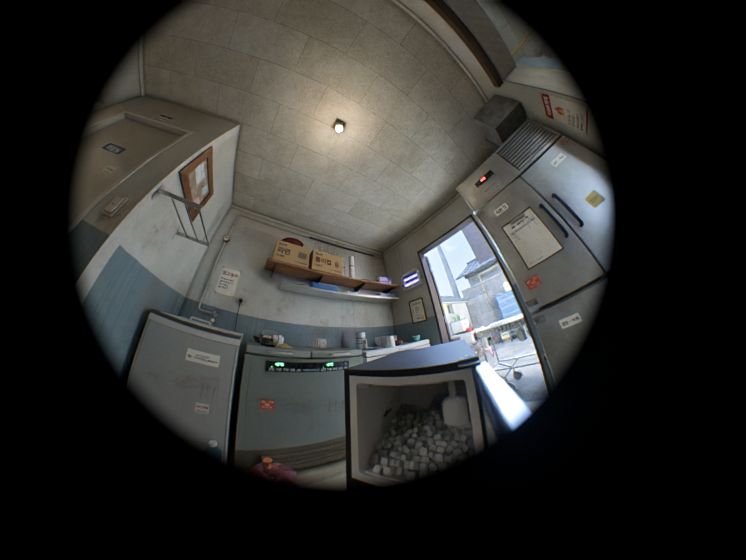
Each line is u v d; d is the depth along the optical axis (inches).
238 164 58.71
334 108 45.30
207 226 51.58
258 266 65.32
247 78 34.94
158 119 26.83
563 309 11.74
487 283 141.66
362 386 12.38
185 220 34.31
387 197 74.94
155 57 20.16
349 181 68.05
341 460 16.20
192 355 20.05
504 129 30.04
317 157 59.16
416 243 89.56
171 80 28.05
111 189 13.00
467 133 48.20
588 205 11.29
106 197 12.08
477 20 13.47
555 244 16.43
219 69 30.70
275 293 61.97
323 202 76.95
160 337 18.02
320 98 42.61
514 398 2.30
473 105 39.62
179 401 12.40
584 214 11.92
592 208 10.54
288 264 62.01
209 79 32.19
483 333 46.39
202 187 38.49
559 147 16.74
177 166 24.38
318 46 30.33
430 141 52.82
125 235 14.07
